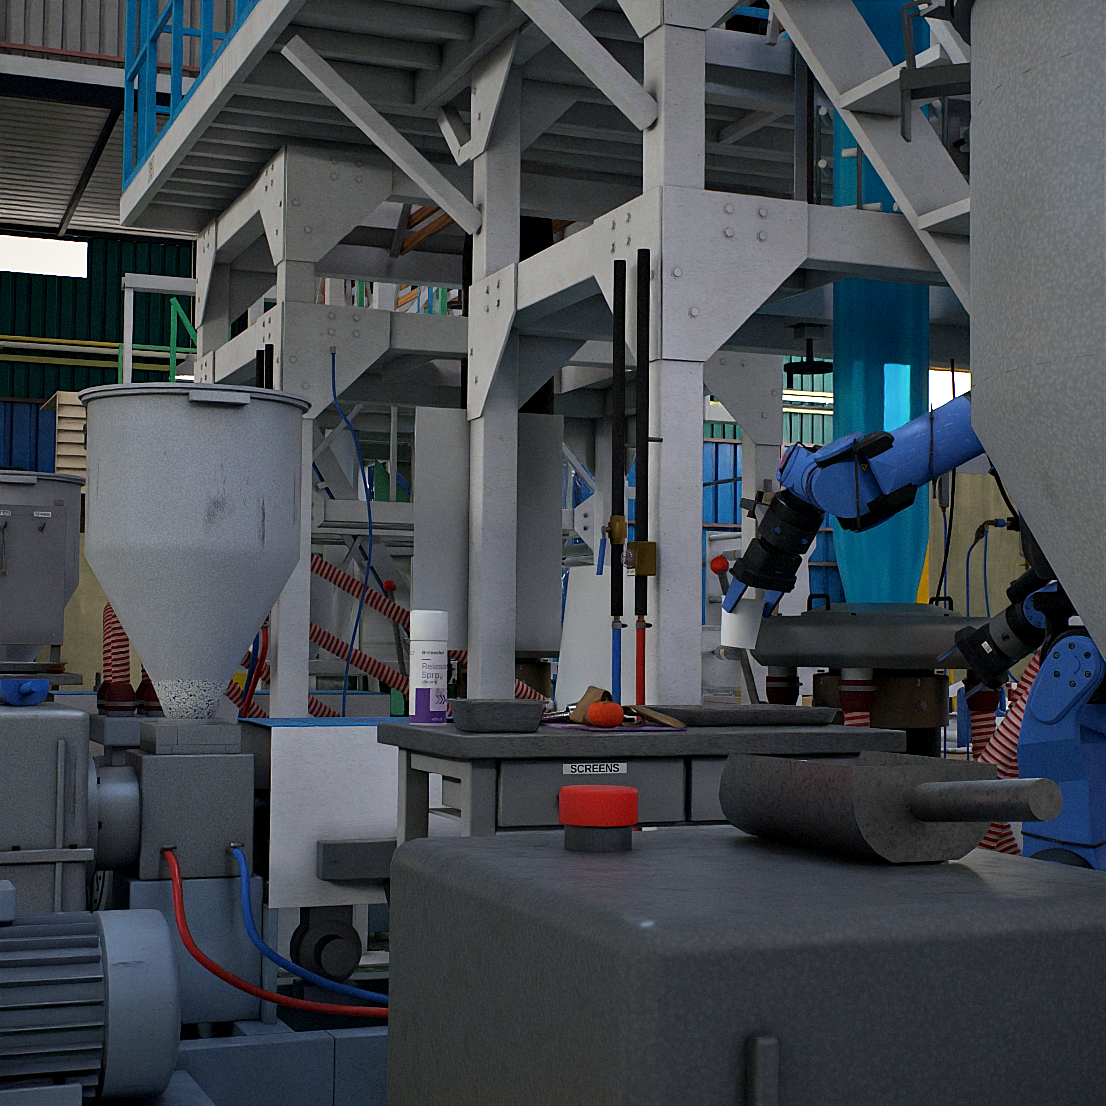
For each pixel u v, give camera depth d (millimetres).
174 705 3888
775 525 2902
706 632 7467
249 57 4830
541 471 4918
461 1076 1165
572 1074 998
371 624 11661
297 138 5876
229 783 3861
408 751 3144
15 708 3662
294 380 5635
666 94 3785
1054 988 1027
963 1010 1004
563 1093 1009
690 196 3787
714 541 10295
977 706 4474
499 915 1109
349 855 3840
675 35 3799
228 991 3832
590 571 4248
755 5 6770
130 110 6825
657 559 3743
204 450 3753
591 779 2893
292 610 5610
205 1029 4091
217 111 5328
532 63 4851
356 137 5763
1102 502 1293
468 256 6583
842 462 2607
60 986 3140
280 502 3862
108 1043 3138
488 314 4710
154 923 3269
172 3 5988
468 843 1295
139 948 3209
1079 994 1034
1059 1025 1028
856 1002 979
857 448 2582
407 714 6366
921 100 3794
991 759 3867
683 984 940
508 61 4625
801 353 5169
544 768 2864
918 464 2574
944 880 1117
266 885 4129
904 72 1501
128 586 3796
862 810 1179
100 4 15122
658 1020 936
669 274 3761
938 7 1493
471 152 4870
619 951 948
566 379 7074
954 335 5322
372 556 9575
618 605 3801
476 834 2831
